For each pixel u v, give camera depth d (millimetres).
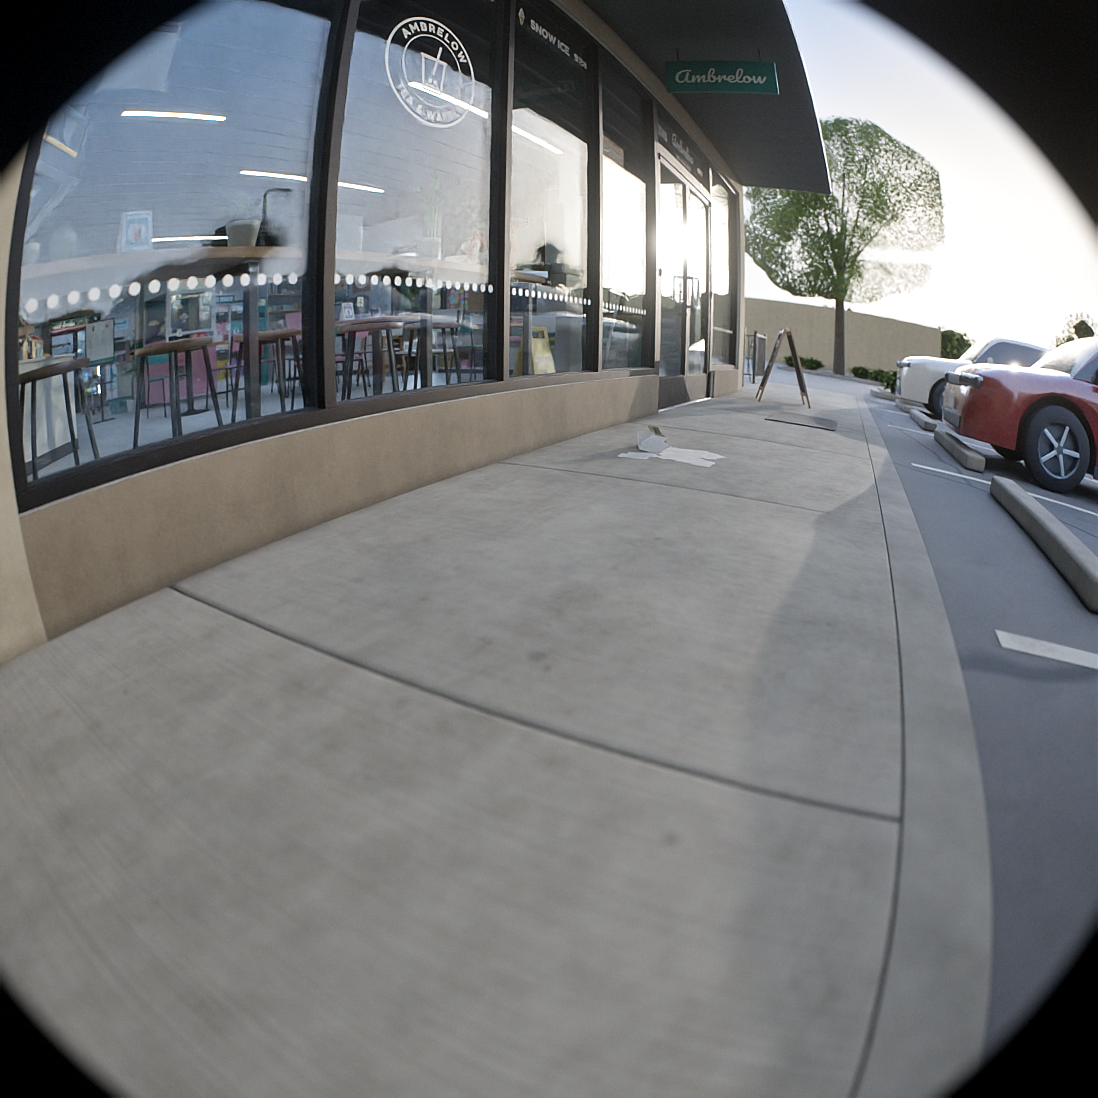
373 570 1505
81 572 1145
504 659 1113
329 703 962
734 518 1969
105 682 956
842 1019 411
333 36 1298
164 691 953
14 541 959
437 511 1985
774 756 837
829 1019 416
